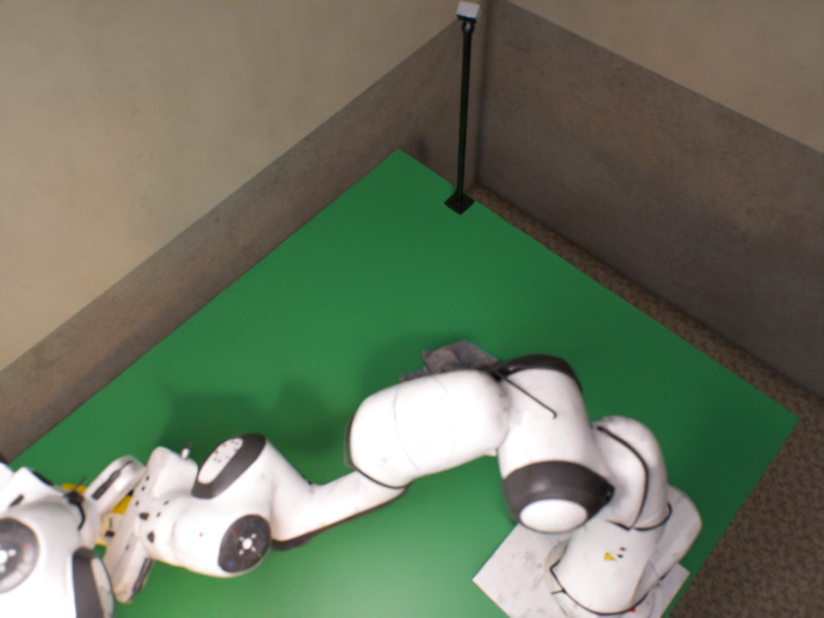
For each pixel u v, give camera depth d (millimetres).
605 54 1808
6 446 1509
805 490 2028
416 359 1460
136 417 1419
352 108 1757
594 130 2037
